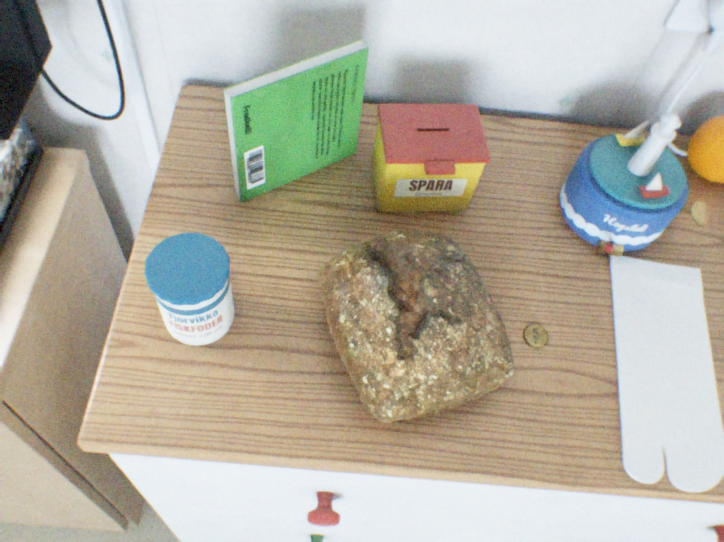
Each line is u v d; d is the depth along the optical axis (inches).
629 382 22.66
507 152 28.28
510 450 21.15
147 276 19.76
